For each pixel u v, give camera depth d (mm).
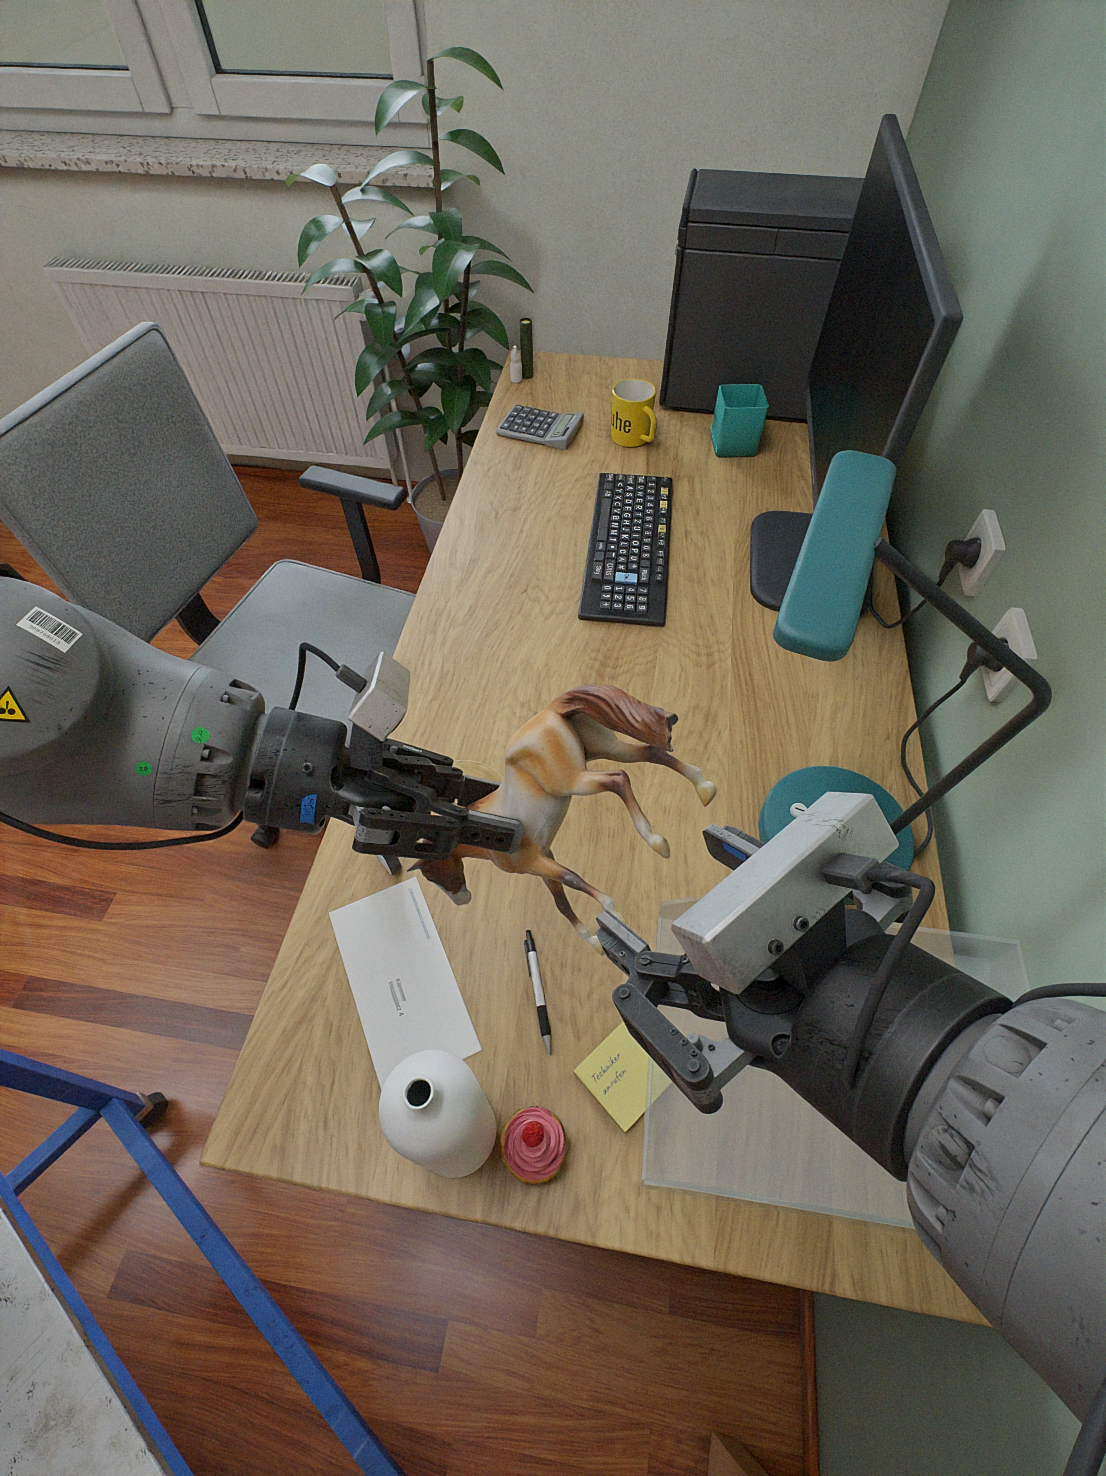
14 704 343
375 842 414
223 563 1488
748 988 301
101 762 386
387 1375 1176
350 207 1837
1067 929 676
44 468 1104
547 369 1558
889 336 774
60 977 1556
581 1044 770
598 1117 730
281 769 424
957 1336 770
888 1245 667
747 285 1247
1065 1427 596
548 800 461
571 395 1498
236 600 2212
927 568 1124
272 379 2159
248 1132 727
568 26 1495
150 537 1304
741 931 249
